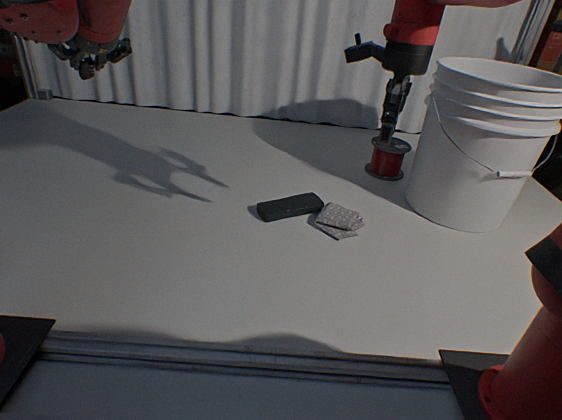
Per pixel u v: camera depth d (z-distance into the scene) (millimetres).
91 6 494
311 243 837
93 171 1016
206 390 525
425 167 938
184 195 957
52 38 455
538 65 1574
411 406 534
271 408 512
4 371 483
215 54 1390
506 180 852
